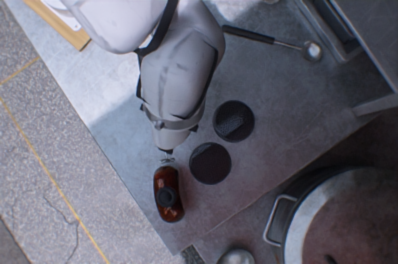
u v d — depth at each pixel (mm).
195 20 687
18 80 1994
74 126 1978
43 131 1981
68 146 1975
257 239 1472
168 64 651
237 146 1108
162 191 896
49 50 1131
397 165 1470
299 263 1117
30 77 1993
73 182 1968
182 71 650
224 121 1098
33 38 1134
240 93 1113
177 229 1103
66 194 1967
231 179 1105
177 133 743
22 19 1136
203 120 1113
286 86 1111
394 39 787
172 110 691
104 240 1954
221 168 1092
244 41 1119
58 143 1977
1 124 1988
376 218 1113
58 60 1129
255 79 1114
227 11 1123
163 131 732
